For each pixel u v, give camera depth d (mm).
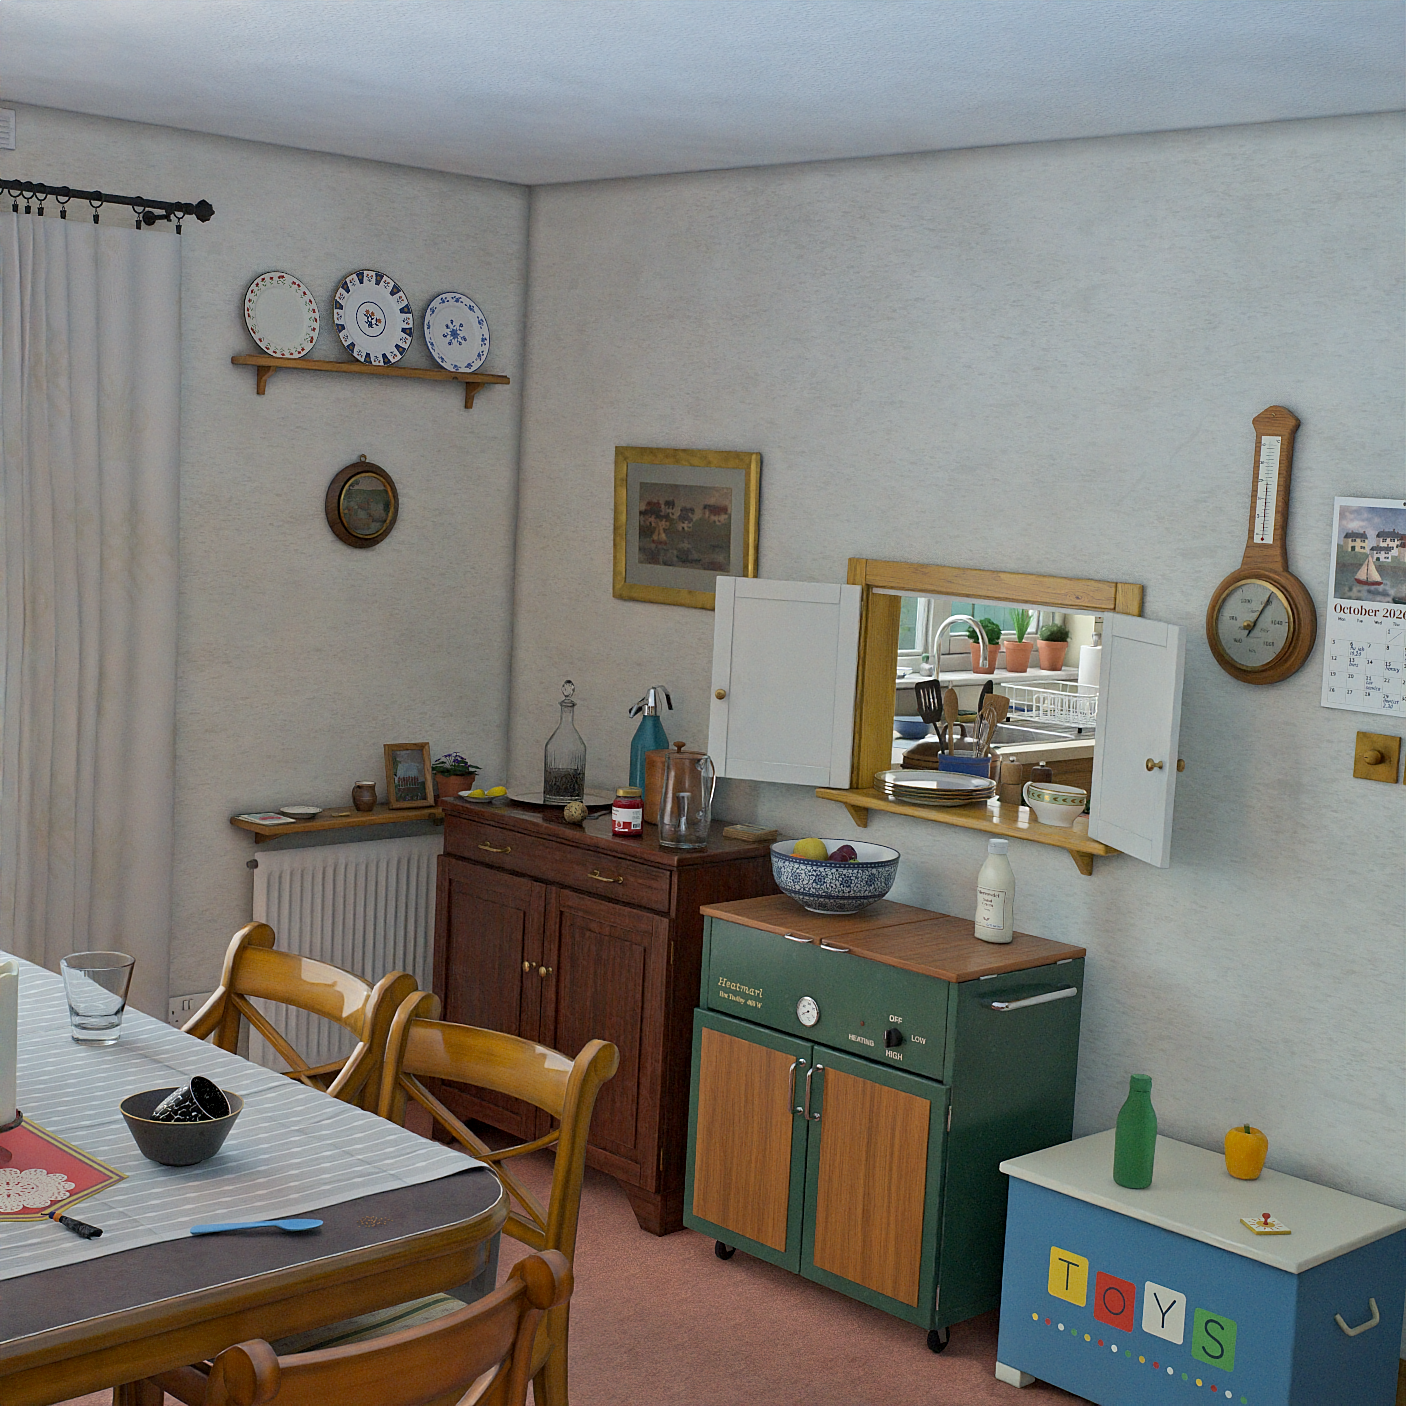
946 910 4692
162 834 4962
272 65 3988
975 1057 4124
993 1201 4217
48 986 3639
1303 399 4017
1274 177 4043
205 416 5028
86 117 4739
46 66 4135
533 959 5015
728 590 4868
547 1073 3200
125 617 4840
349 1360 2114
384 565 5428
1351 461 3952
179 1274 2445
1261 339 4076
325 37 3682
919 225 4669
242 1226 2575
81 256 4649
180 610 5041
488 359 5579
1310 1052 4062
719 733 4905
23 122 4641
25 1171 2745
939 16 3251
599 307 5434
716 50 3613
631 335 5352
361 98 4317
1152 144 4233
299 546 5247
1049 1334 4017
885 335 4752
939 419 4650
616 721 5451
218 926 5213
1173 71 3591
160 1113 2785
